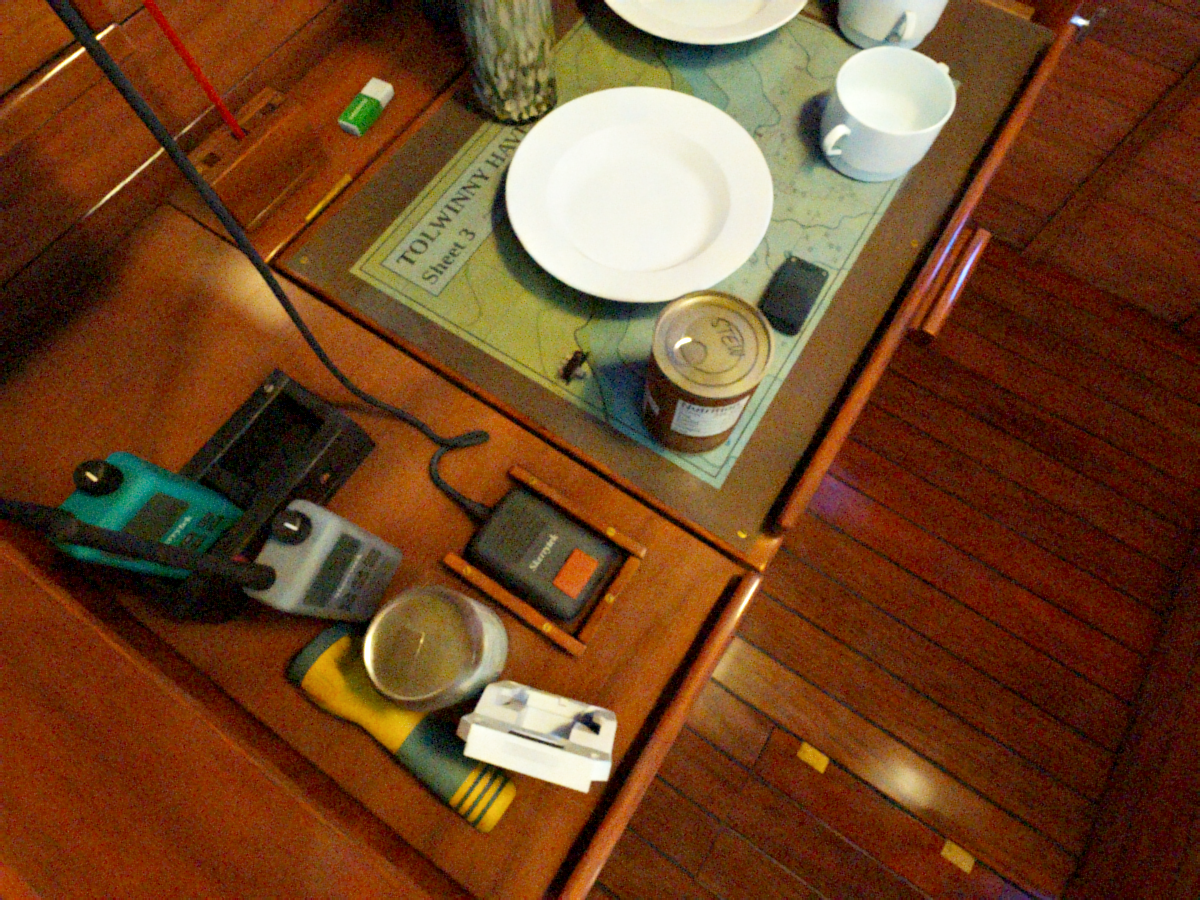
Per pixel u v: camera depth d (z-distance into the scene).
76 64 0.271
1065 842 1.136
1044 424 1.415
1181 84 1.190
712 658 0.400
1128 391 1.443
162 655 0.415
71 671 0.152
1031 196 1.483
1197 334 1.492
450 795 0.371
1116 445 1.399
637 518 0.461
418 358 0.512
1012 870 1.122
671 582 0.445
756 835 1.141
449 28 0.633
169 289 0.528
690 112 0.543
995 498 1.356
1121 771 1.154
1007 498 1.356
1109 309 1.517
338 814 0.371
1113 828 1.102
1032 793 1.163
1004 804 1.157
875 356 0.475
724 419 0.408
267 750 0.387
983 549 1.318
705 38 0.570
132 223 0.550
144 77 0.497
